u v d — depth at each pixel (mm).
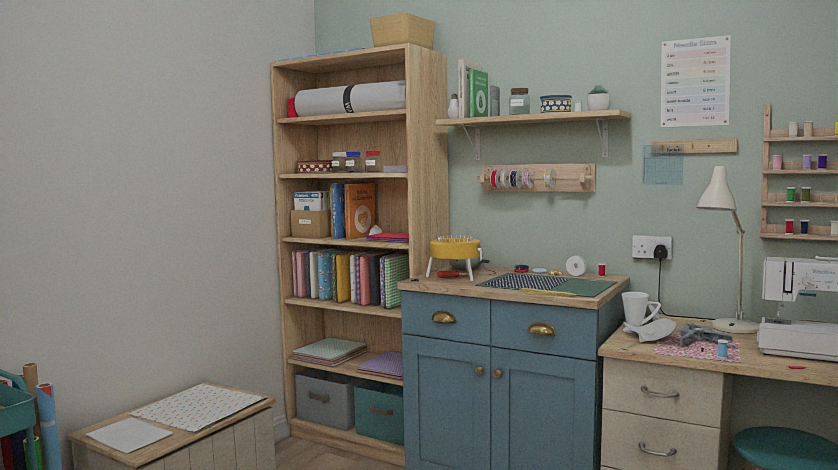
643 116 2341
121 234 2236
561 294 2074
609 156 2424
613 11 2355
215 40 2568
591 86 2430
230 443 2198
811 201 2068
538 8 2505
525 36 2547
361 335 3109
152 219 2347
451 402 2349
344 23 3008
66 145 2042
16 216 1911
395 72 2844
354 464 2739
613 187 2429
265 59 2822
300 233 2900
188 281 2505
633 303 2090
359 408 2825
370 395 2783
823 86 2026
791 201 2069
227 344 2698
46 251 1999
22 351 1941
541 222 2598
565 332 2078
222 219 2647
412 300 2382
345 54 2610
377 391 3001
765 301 2189
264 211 2861
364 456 2814
